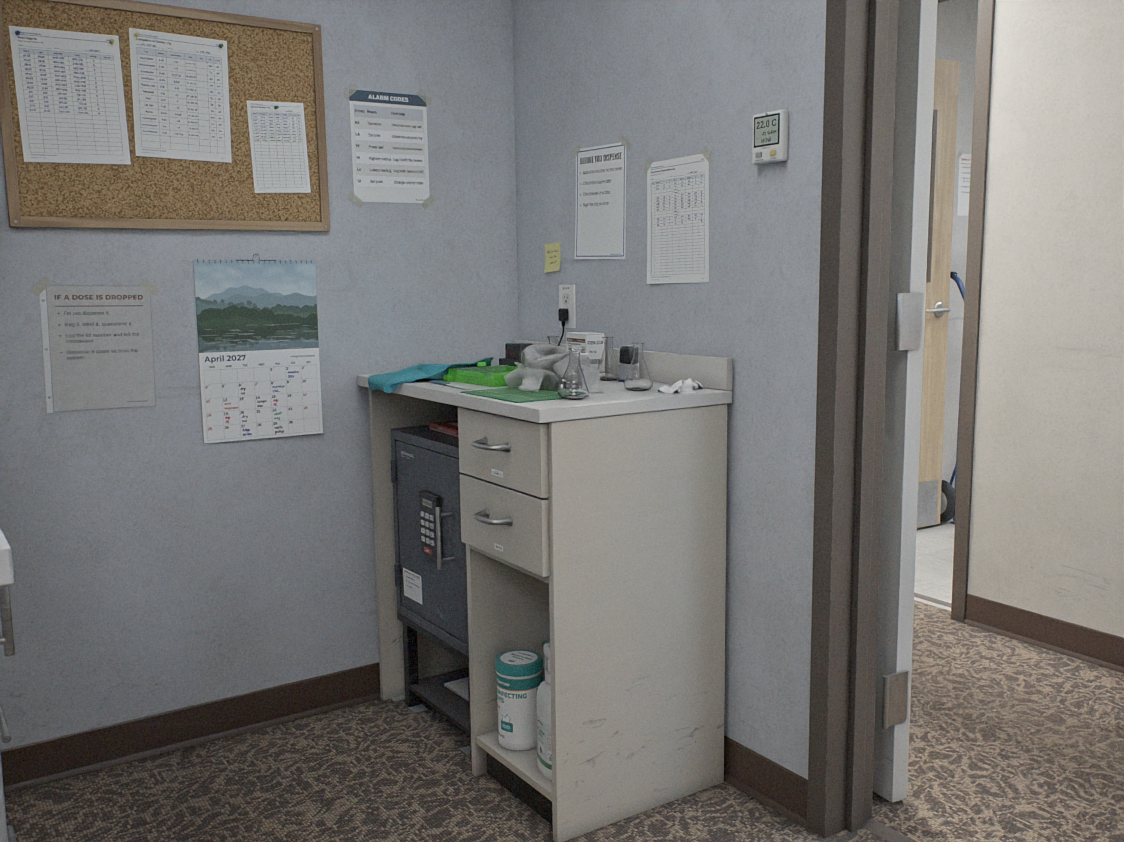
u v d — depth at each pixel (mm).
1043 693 2826
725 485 2251
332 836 2148
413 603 2680
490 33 2815
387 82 2669
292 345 2606
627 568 2126
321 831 2168
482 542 2223
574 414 2004
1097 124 2896
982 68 3160
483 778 2386
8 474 2291
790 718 2183
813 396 2046
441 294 2823
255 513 2607
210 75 2419
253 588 2626
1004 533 3253
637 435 2101
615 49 2476
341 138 2619
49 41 2231
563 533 2027
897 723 2201
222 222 2468
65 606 2387
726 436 2236
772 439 2152
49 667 2383
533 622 2435
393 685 2843
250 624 2633
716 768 2335
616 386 2336
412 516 2636
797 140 2021
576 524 2042
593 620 2093
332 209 2627
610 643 2124
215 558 2564
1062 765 2417
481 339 2907
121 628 2460
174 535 2503
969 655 3109
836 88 1914
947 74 4359
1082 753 2475
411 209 2746
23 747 2369
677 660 2232
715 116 2208
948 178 4438
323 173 2589
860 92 1924
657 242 2407
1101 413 2959
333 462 2706
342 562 2752
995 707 2739
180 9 2363
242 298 2524
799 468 2095
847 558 2055
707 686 2291
